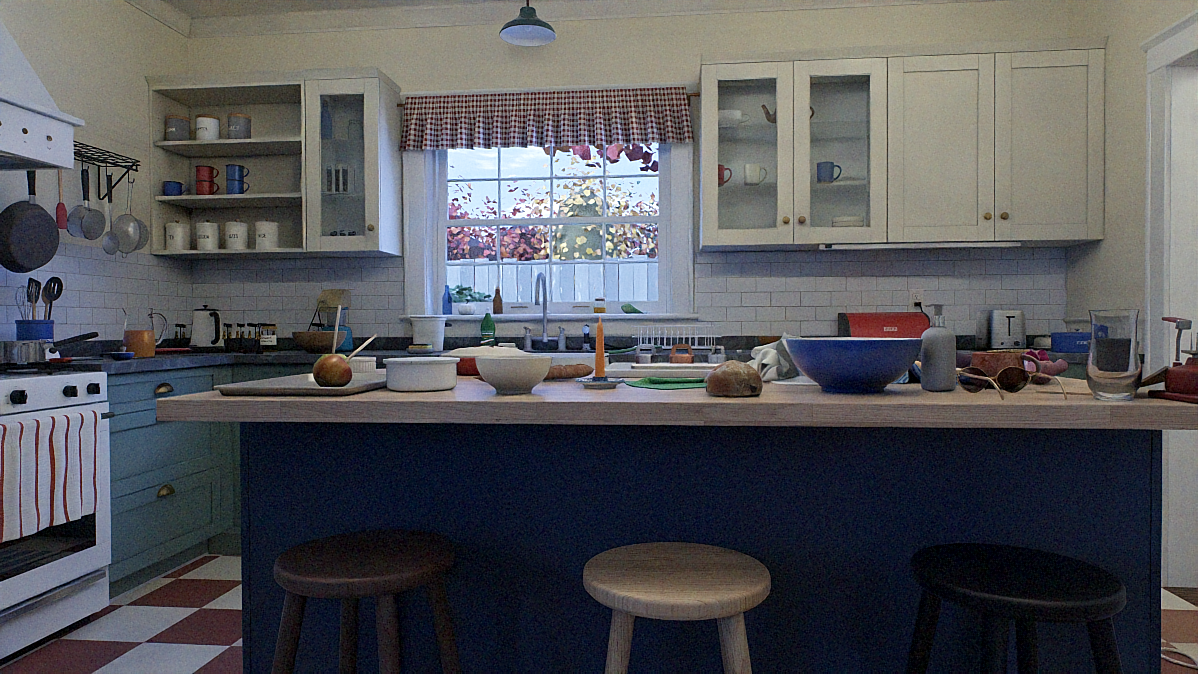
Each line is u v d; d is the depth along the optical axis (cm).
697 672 153.3
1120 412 119.6
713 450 152.2
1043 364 155.8
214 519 342.2
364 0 391.6
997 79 344.3
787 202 354.7
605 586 117.2
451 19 401.0
